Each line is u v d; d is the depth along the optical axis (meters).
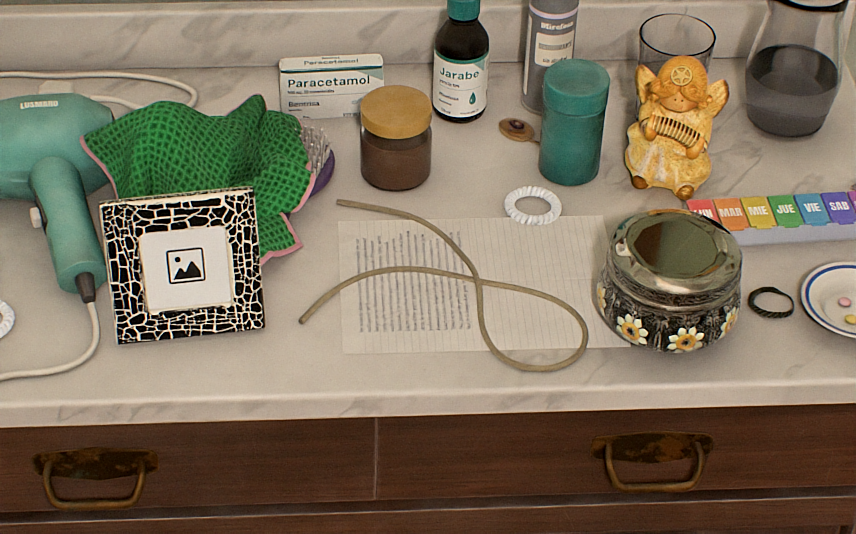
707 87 1.611
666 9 1.777
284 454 1.515
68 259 1.501
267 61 1.793
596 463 1.546
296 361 1.476
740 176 1.676
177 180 1.499
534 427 1.510
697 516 1.605
